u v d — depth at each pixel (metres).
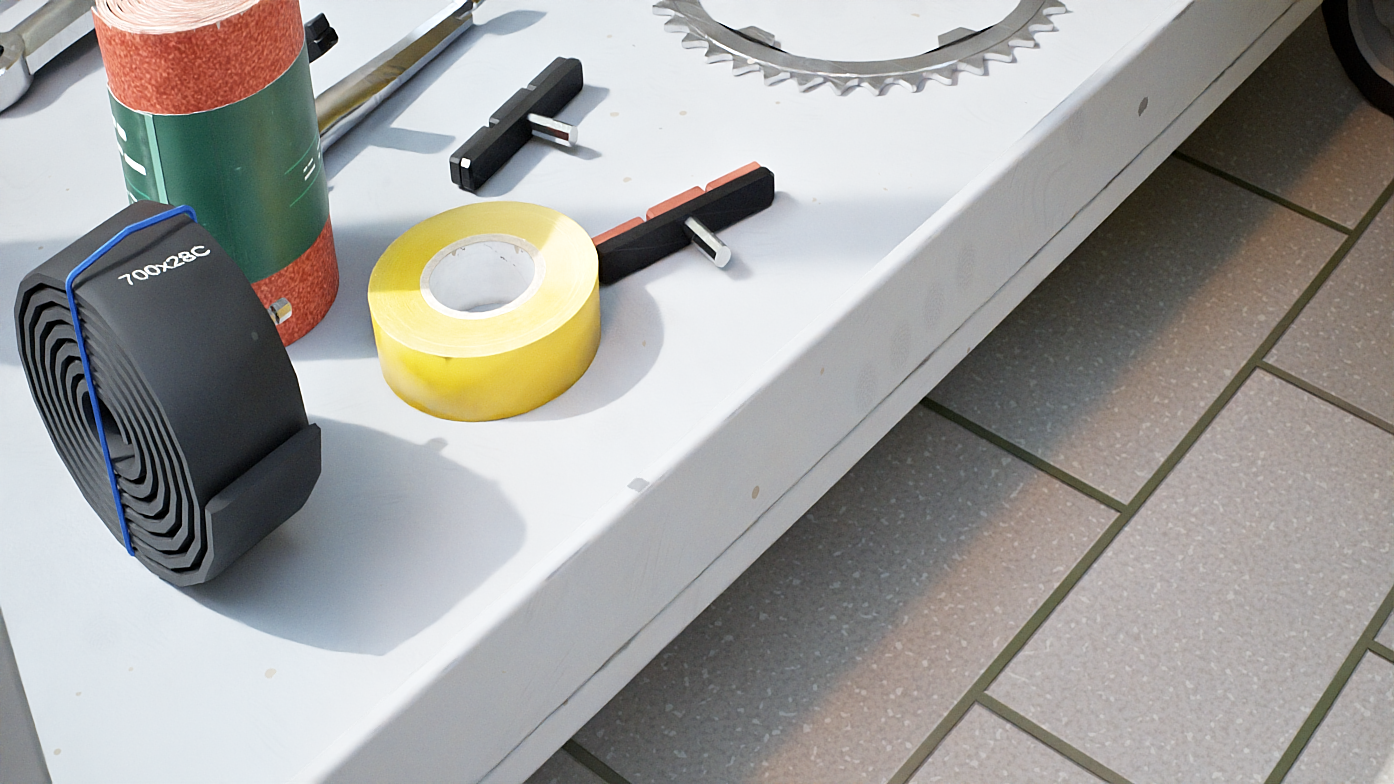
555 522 0.532
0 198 0.669
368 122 0.686
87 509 0.547
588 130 0.672
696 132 0.666
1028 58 0.689
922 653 0.694
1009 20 0.703
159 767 0.476
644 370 0.576
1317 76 0.954
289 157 0.572
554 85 0.672
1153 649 0.687
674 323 0.591
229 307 0.490
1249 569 0.712
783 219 0.626
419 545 0.529
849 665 0.693
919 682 0.684
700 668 0.696
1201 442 0.764
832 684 0.687
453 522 0.534
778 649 0.700
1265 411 0.774
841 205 0.630
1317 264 0.842
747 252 0.615
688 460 0.493
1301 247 0.852
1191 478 0.749
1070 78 0.678
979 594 0.713
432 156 0.667
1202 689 0.672
